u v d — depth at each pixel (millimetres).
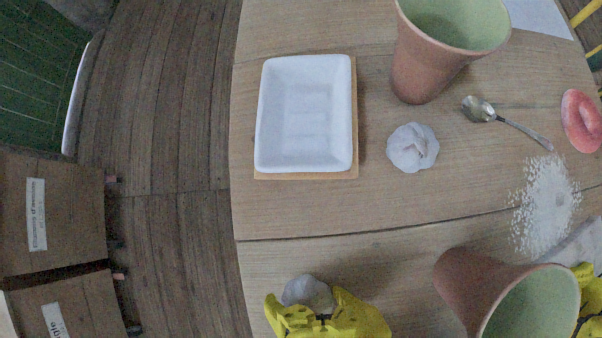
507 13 120
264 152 186
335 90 212
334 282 213
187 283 780
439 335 204
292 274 214
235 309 770
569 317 96
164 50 939
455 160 231
